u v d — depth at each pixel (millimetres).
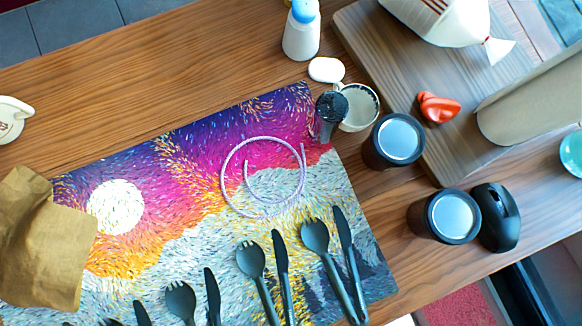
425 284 538
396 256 544
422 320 1247
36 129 556
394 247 546
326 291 528
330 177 559
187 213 541
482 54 585
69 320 508
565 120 430
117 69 580
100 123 562
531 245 556
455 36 532
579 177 579
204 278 526
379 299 531
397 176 567
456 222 461
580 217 567
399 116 481
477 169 549
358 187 561
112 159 552
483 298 1269
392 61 576
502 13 628
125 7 1428
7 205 525
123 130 562
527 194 570
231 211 543
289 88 585
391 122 482
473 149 554
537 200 569
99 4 1426
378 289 533
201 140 563
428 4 508
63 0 1422
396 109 561
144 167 551
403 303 532
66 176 544
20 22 1398
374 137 474
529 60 586
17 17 1401
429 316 1250
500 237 521
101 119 564
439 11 513
